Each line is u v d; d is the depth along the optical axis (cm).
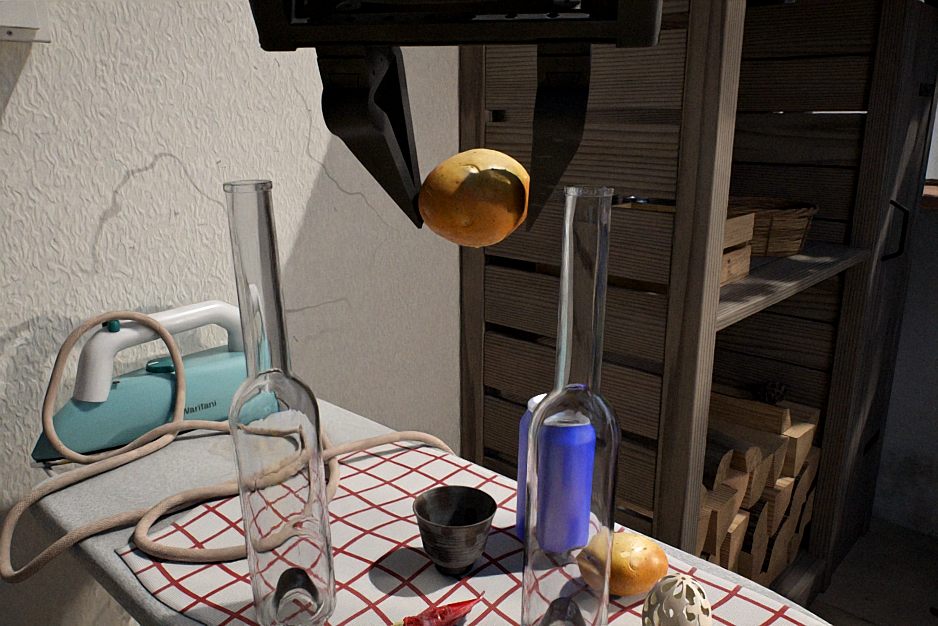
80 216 86.1
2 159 79.2
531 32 26.0
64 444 79.2
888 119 161.5
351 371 121.3
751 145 184.5
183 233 95.7
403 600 54.4
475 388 139.5
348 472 73.6
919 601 190.1
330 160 110.8
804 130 175.4
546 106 26.9
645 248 109.4
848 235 173.3
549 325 124.7
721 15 95.1
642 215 108.7
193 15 91.7
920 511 221.0
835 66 168.2
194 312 87.8
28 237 82.4
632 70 105.3
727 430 172.5
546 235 121.4
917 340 212.6
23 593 88.9
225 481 69.7
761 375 194.4
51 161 82.8
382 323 124.6
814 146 174.6
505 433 136.8
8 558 65.9
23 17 74.3
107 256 89.2
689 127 101.0
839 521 193.0
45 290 84.7
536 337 156.2
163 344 96.4
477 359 137.7
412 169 33.0
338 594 55.1
